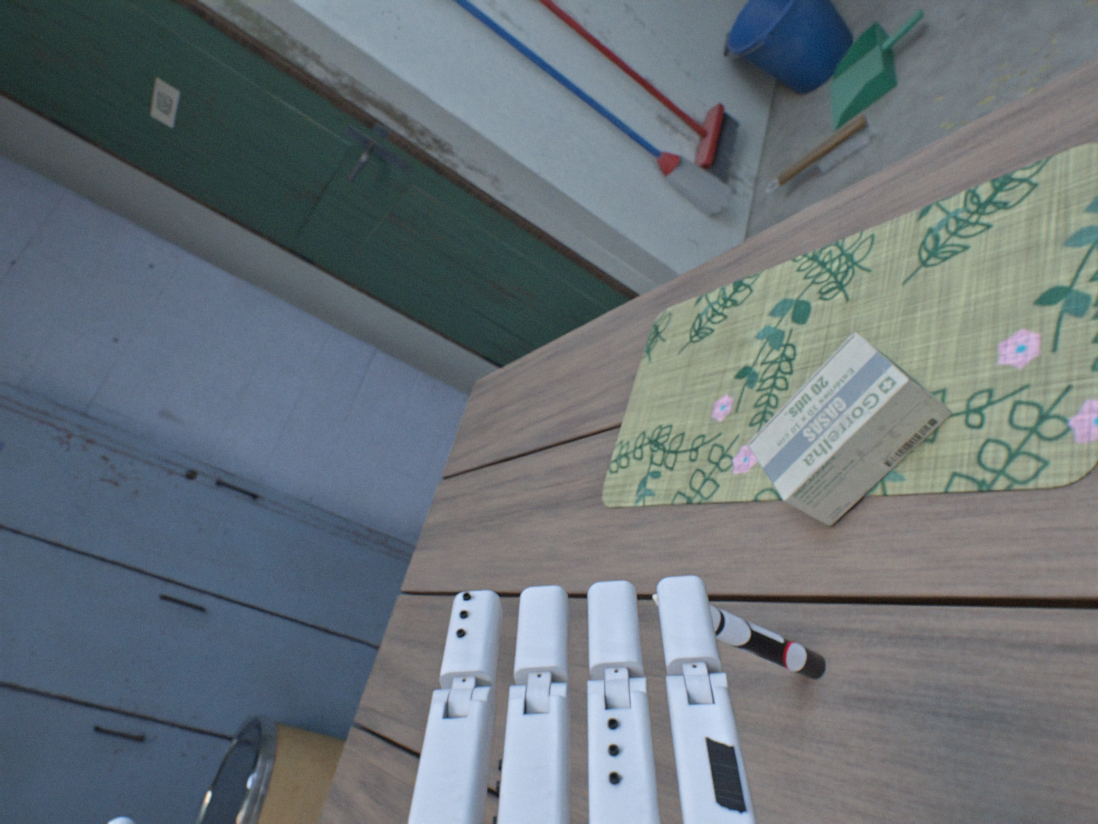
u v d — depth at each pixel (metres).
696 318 0.686
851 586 0.420
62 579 1.844
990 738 0.326
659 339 0.725
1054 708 0.311
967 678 0.346
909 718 0.360
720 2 2.382
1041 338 0.390
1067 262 0.397
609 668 0.184
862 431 0.410
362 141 1.845
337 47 1.591
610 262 2.028
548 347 0.960
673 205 2.034
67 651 1.818
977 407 0.403
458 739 0.169
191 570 2.009
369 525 2.821
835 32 2.123
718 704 0.168
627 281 2.088
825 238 0.584
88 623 1.854
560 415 0.838
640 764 0.158
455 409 3.140
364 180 1.994
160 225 2.541
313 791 1.694
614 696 0.176
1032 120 0.464
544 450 0.833
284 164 2.022
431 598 0.907
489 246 2.111
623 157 1.962
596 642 0.189
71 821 1.752
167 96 1.891
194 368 2.593
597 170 1.897
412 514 2.931
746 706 0.443
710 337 0.652
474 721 0.172
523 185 1.835
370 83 1.661
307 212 2.209
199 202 2.332
